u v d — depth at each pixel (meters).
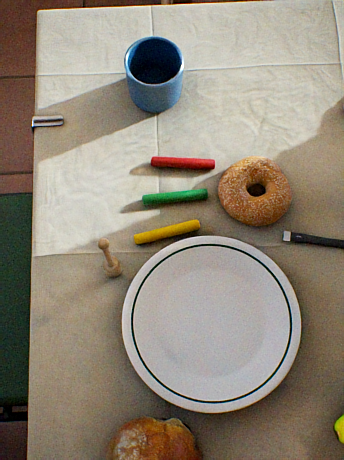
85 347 0.638
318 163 0.705
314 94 0.733
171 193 0.679
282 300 0.632
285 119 0.723
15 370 0.915
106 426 0.613
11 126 1.555
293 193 0.693
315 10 0.771
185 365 0.618
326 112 0.726
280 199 0.662
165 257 0.643
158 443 0.558
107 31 0.761
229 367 0.617
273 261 0.642
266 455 0.605
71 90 0.734
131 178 0.698
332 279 0.662
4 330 0.934
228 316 0.634
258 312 0.635
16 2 1.674
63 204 0.688
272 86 0.737
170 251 0.645
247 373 0.613
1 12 1.664
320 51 0.752
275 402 0.621
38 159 0.706
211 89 0.735
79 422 0.615
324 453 0.606
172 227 0.667
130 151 0.709
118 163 0.704
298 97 0.732
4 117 1.563
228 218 0.683
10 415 0.952
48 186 0.695
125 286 0.659
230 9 0.772
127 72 0.667
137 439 0.561
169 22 0.765
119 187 0.695
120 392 0.624
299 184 0.697
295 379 0.628
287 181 0.684
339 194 0.693
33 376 0.629
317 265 0.667
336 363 0.634
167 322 0.632
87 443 0.608
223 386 0.608
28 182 1.507
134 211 0.686
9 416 0.952
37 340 0.640
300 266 0.666
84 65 0.745
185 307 0.637
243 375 0.613
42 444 0.608
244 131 0.718
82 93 0.733
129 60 0.685
